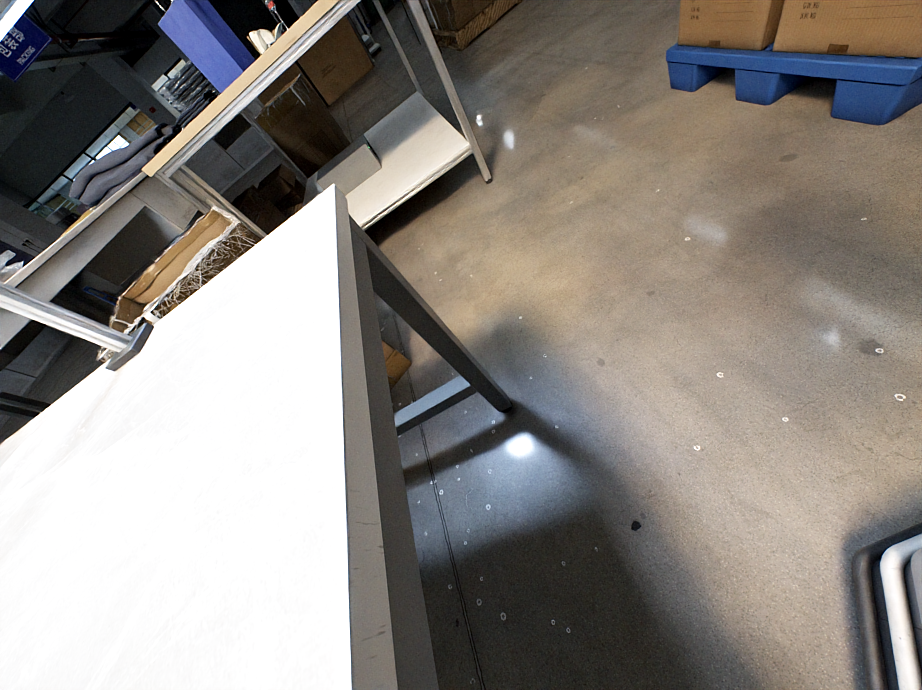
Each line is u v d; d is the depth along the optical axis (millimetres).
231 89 1168
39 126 11066
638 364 824
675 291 878
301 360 227
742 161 992
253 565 150
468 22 3234
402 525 187
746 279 805
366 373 246
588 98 1630
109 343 453
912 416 558
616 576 633
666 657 549
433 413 823
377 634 123
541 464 811
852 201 782
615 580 631
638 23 1786
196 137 1247
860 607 430
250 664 125
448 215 1702
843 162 842
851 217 765
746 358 718
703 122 1157
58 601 215
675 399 743
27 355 5564
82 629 187
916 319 619
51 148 11514
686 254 920
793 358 678
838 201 797
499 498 818
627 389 805
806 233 794
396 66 4754
